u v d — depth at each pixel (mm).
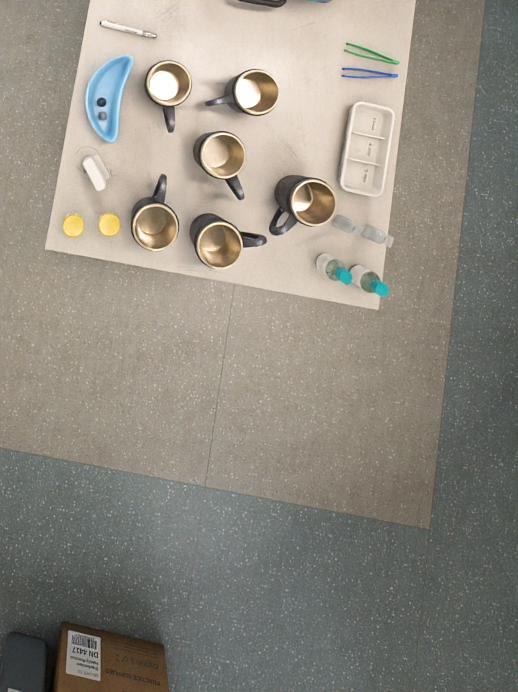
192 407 1739
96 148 1033
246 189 1024
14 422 1734
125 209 1021
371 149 1029
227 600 1680
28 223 1799
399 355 1755
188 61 1050
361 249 1013
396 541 1697
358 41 1053
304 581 1686
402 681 1657
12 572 1689
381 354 1755
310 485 1714
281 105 1041
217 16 1059
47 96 1842
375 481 1715
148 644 1658
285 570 1689
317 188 974
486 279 1779
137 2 1062
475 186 1810
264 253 1012
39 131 1830
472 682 1656
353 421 1734
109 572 1689
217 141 1012
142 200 993
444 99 1840
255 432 1731
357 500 1710
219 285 1778
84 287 1777
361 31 1055
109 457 1723
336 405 1739
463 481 1715
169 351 1756
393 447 1726
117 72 1045
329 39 1054
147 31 1056
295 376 1748
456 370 1750
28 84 1846
